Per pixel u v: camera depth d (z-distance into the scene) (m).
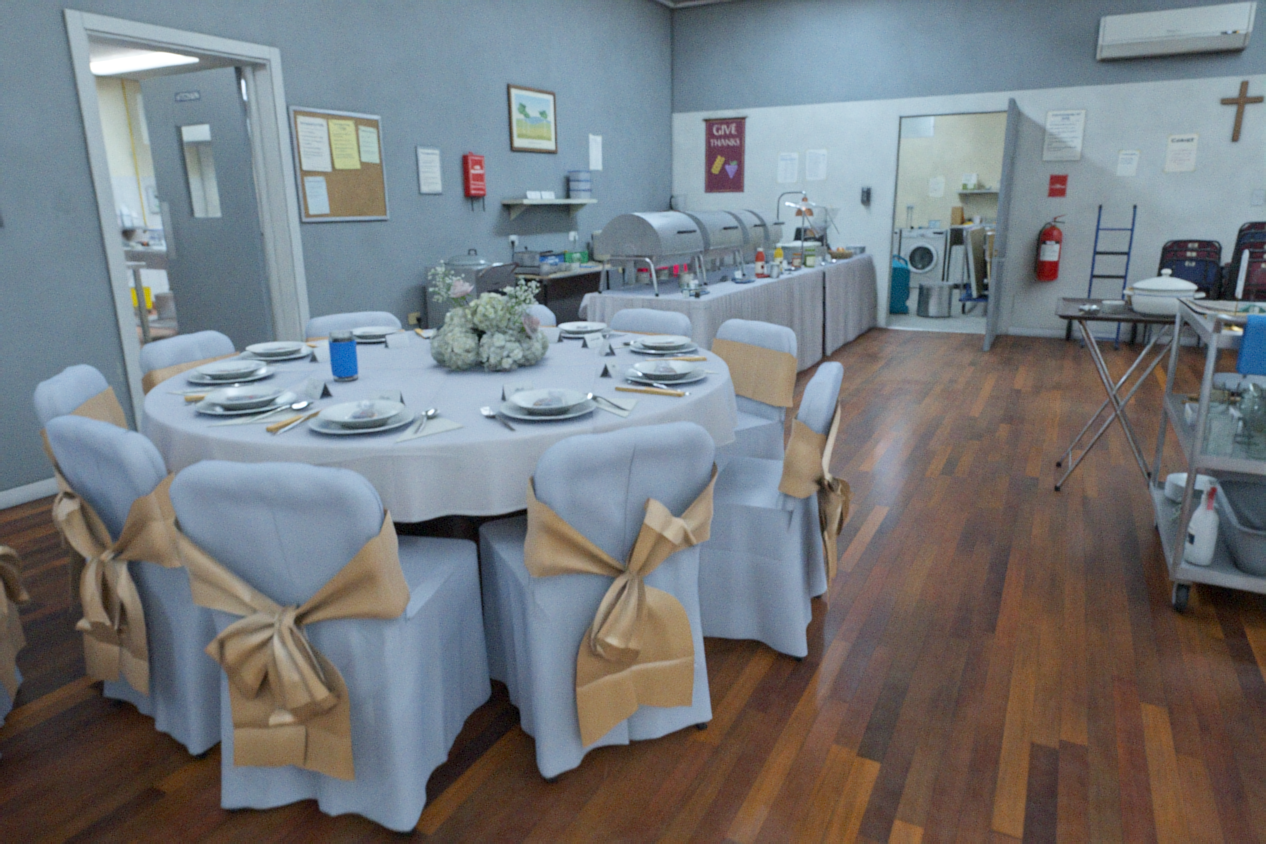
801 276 6.011
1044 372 6.060
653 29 8.245
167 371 2.885
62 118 3.581
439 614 1.782
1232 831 1.664
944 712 2.061
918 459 4.067
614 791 1.797
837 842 1.647
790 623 2.266
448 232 5.873
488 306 2.573
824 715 2.054
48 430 1.881
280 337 4.876
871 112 7.860
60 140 3.584
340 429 1.944
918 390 5.535
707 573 2.334
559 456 1.618
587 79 7.269
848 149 8.038
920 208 12.169
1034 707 2.077
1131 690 2.144
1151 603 2.601
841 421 4.781
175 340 2.960
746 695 2.141
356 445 1.831
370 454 1.826
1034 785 1.801
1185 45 6.483
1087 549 3.005
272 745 1.607
